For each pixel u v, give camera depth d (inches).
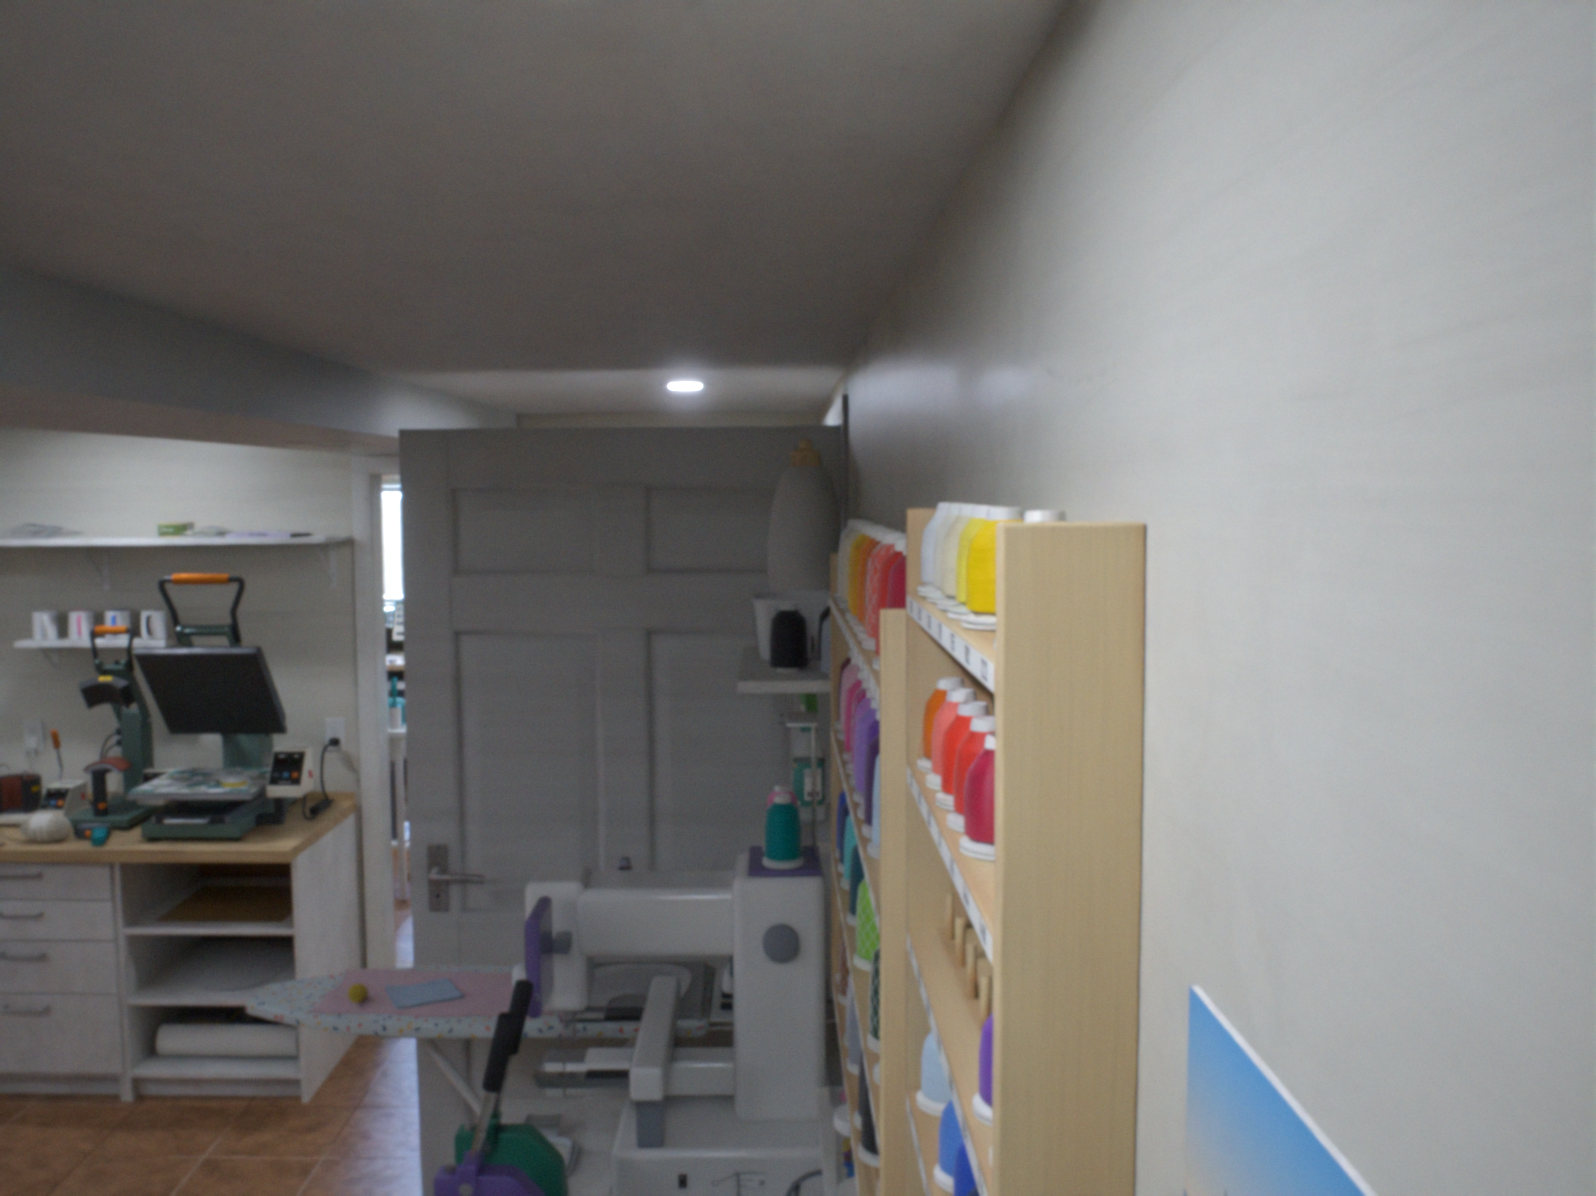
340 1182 148.10
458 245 58.13
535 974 81.07
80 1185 146.56
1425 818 13.46
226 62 32.71
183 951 183.55
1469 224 12.48
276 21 29.90
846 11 29.79
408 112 37.45
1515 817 11.78
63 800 174.79
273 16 29.58
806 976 86.42
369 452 176.79
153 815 166.59
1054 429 31.36
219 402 85.77
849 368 113.58
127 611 184.82
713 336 94.14
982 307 41.88
